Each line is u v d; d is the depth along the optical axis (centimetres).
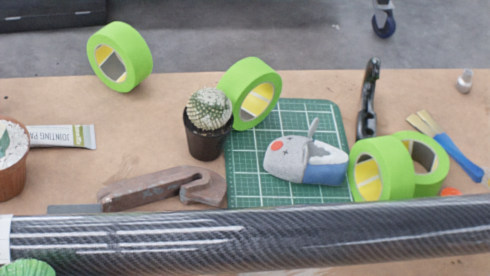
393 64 274.9
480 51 282.9
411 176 97.0
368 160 105.2
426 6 306.3
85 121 119.1
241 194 107.2
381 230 87.4
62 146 113.9
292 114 120.1
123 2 303.4
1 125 99.6
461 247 88.6
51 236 86.2
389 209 88.9
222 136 107.2
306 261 87.9
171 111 120.9
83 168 111.4
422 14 301.4
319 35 287.8
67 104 122.1
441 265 97.5
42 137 112.8
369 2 306.8
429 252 88.7
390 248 87.7
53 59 275.0
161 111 120.9
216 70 270.5
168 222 87.6
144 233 86.6
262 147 114.4
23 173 105.0
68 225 87.2
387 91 125.2
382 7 276.6
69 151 114.0
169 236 86.5
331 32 289.5
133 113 120.5
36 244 85.7
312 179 106.5
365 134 112.8
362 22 295.4
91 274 87.2
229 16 296.4
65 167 111.5
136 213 89.5
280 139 109.8
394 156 97.3
